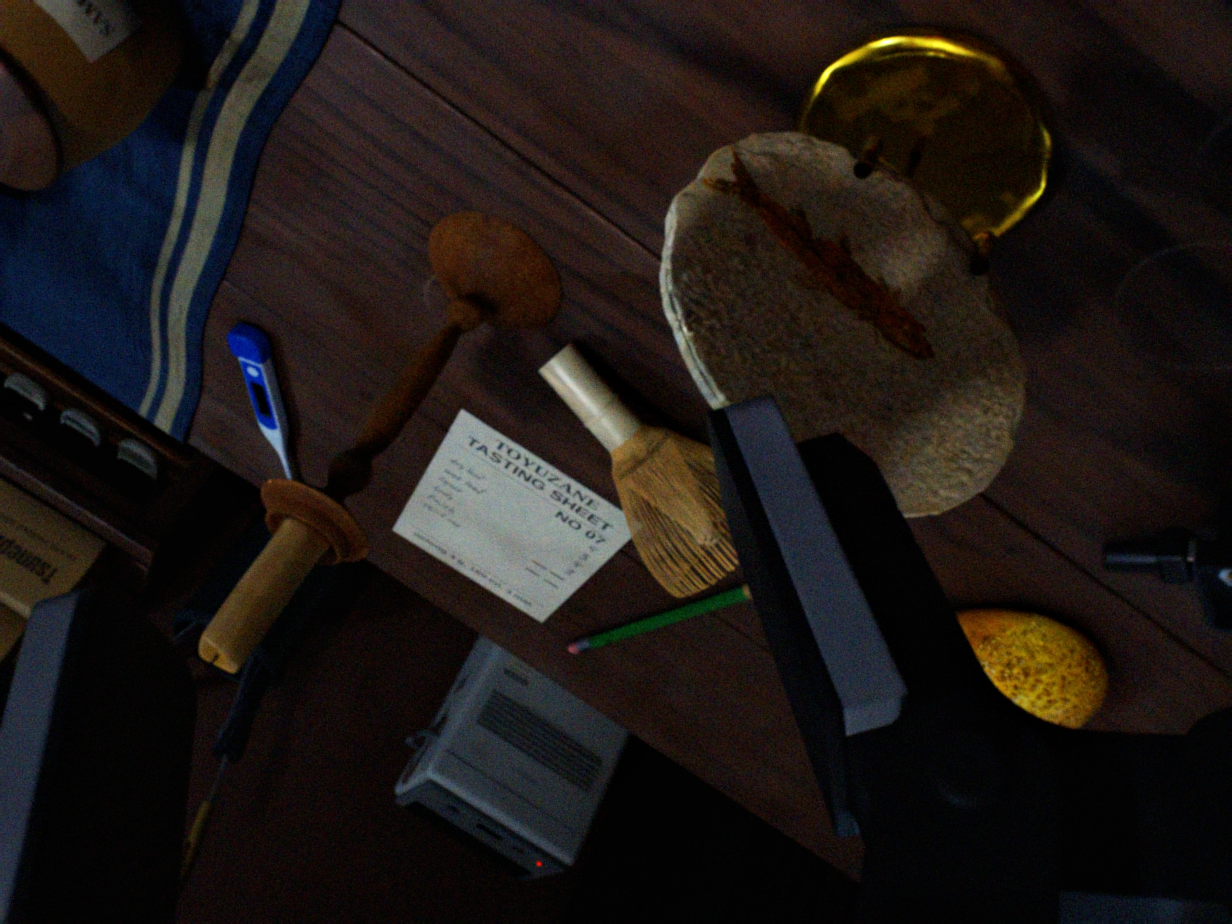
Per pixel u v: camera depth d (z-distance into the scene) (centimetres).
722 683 60.7
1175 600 41.2
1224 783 6.9
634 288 40.8
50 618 10.5
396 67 37.7
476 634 224.7
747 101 33.0
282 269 49.0
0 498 166.8
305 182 44.0
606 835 213.5
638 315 41.8
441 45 36.2
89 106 36.8
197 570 205.3
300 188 44.4
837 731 8.2
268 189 45.3
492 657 192.1
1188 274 31.2
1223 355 32.7
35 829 8.8
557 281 42.1
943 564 45.2
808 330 24.8
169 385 61.3
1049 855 6.9
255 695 178.0
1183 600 41.0
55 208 52.9
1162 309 32.4
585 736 193.1
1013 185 30.8
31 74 34.9
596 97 35.2
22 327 63.1
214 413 61.9
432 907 198.0
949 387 26.1
